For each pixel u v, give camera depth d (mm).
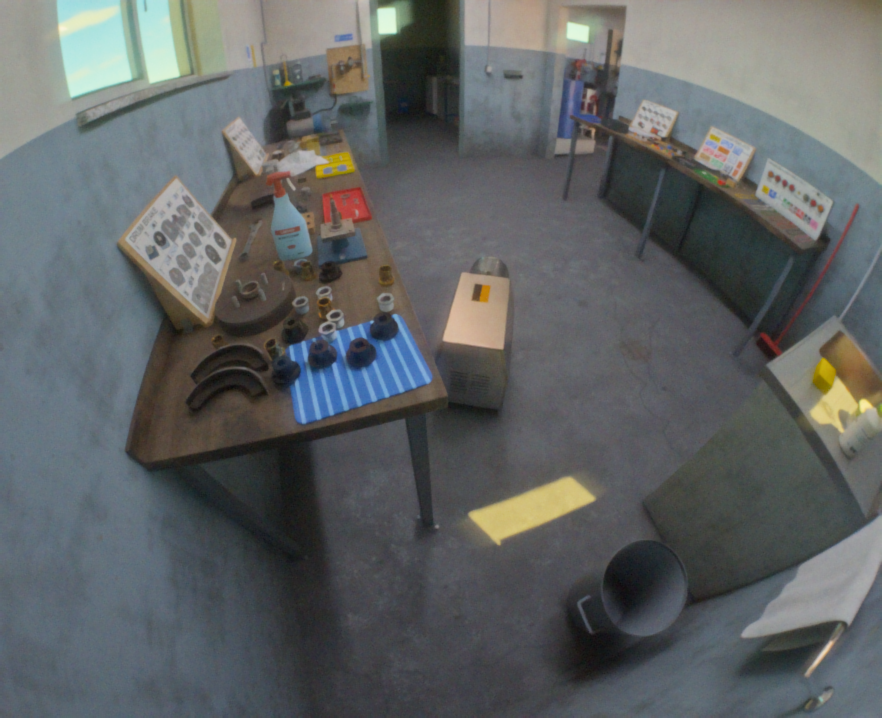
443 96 5926
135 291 640
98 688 170
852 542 261
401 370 694
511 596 1102
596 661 884
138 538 450
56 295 370
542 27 3218
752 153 1675
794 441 607
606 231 2949
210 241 954
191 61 1267
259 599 826
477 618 1051
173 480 643
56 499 286
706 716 242
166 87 715
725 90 1665
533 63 3570
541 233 2877
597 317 2137
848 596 163
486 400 1560
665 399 1682
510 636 995
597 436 1561
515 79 3695
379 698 836
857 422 447
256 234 1134
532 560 1195
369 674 900
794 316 1607
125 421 526
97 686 171
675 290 2351
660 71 2165
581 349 1950
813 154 1197
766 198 1591
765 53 1164
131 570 393
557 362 1887
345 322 799
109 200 533
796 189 1334
